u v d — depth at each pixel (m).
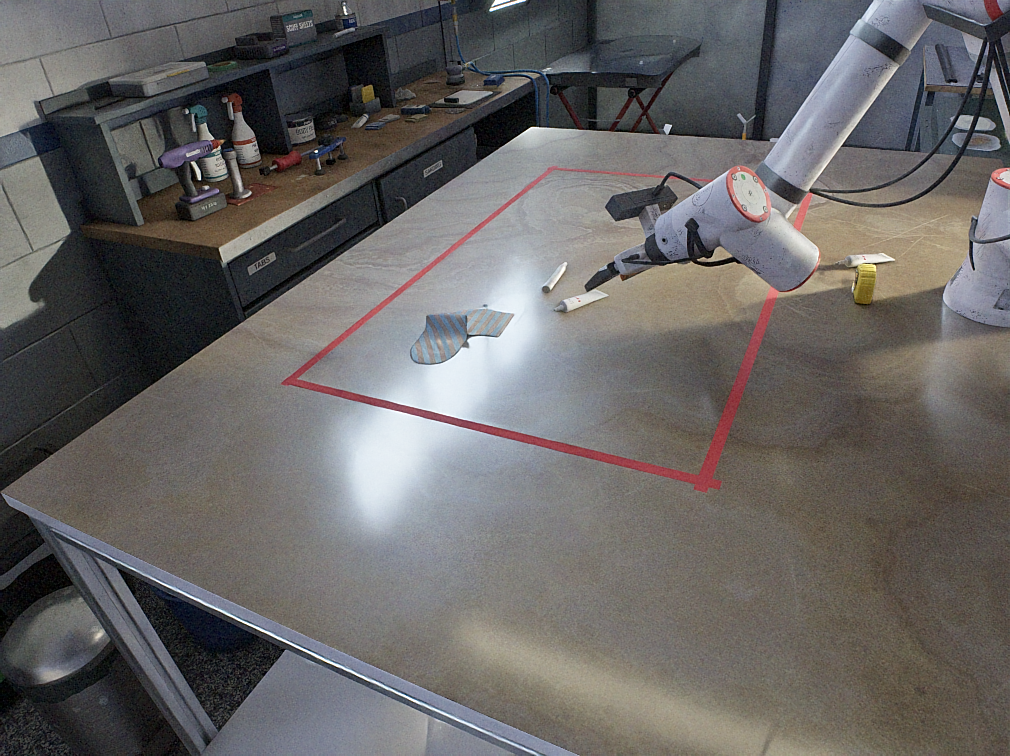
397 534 0.799
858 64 0.871
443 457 0.904
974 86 2.713
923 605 0.662
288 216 1.794
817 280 1.219
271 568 0.770
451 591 0.726
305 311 1.272
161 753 1.483
